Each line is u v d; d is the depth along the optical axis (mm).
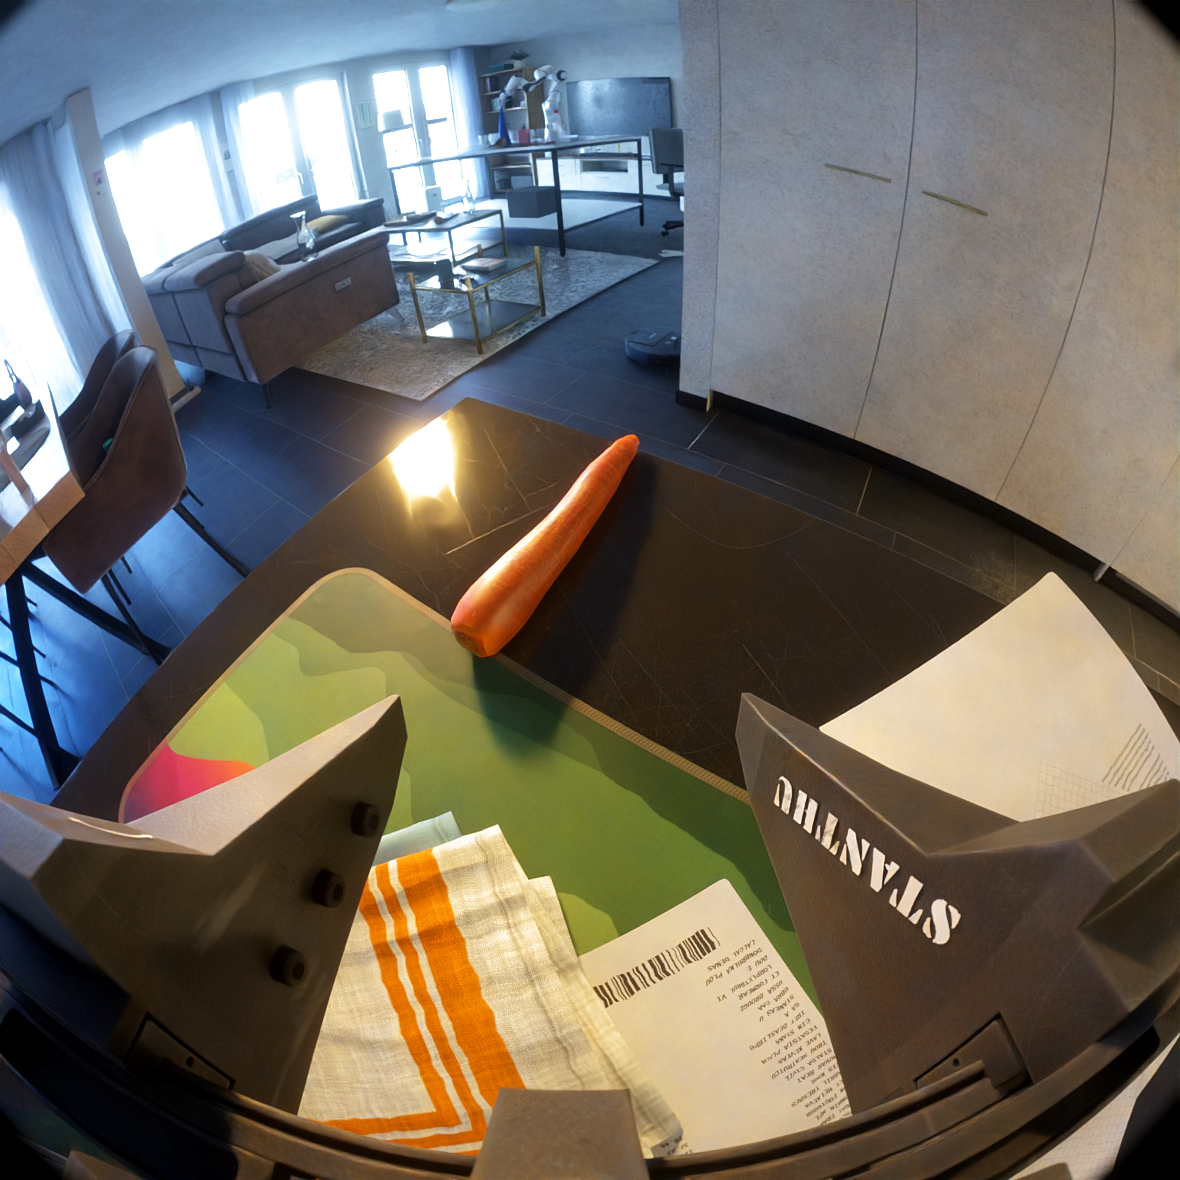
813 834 68
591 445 334
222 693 225
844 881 58
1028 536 1425
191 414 2446
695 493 298
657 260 3287
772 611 242
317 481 1831
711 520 284
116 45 737
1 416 1317
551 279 3063
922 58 635
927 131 797
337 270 2245
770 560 263
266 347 2123
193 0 776
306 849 61
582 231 4005
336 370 2435
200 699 222
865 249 1169
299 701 222
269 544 1627
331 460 1912
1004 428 1234
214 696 224
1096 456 1040
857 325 1354
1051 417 1094
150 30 814
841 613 238
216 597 1484
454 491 313
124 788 188
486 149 3125
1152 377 755
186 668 238
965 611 231
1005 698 195
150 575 1584
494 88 4917
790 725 82
